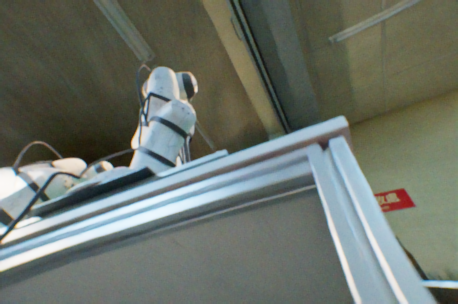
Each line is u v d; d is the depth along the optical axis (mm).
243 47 1914
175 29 2306
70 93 2746
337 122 345
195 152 3363
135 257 593
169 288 731
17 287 651
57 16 2263
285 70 2103
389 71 2623
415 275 219
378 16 2247
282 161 355
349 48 2450
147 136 732
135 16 2238
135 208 431
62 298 730
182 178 412
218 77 2621
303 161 353
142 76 2611
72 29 2322
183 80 1043
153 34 2335
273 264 634
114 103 2829
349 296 782
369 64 2564
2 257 513
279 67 2084
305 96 2276
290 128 2499
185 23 2272
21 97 2790
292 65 2075
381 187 2427
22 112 2916
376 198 2374
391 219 2218
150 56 2400
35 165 1071
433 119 2671
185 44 2394
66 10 2230
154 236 430
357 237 262
